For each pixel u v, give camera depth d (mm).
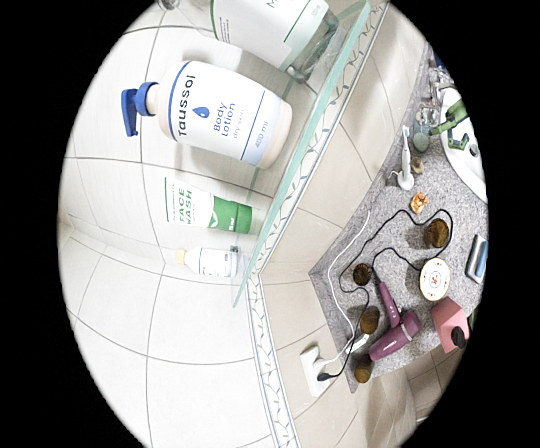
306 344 299
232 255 219
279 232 309
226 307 285
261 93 64
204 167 161
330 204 302
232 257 215
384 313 235
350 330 340
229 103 57
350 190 291
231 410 105
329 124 166
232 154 94
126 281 130
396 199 252
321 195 273
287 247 364
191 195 118
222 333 231
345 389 187
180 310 206
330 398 165
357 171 253
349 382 201
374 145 208
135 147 79
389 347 146
